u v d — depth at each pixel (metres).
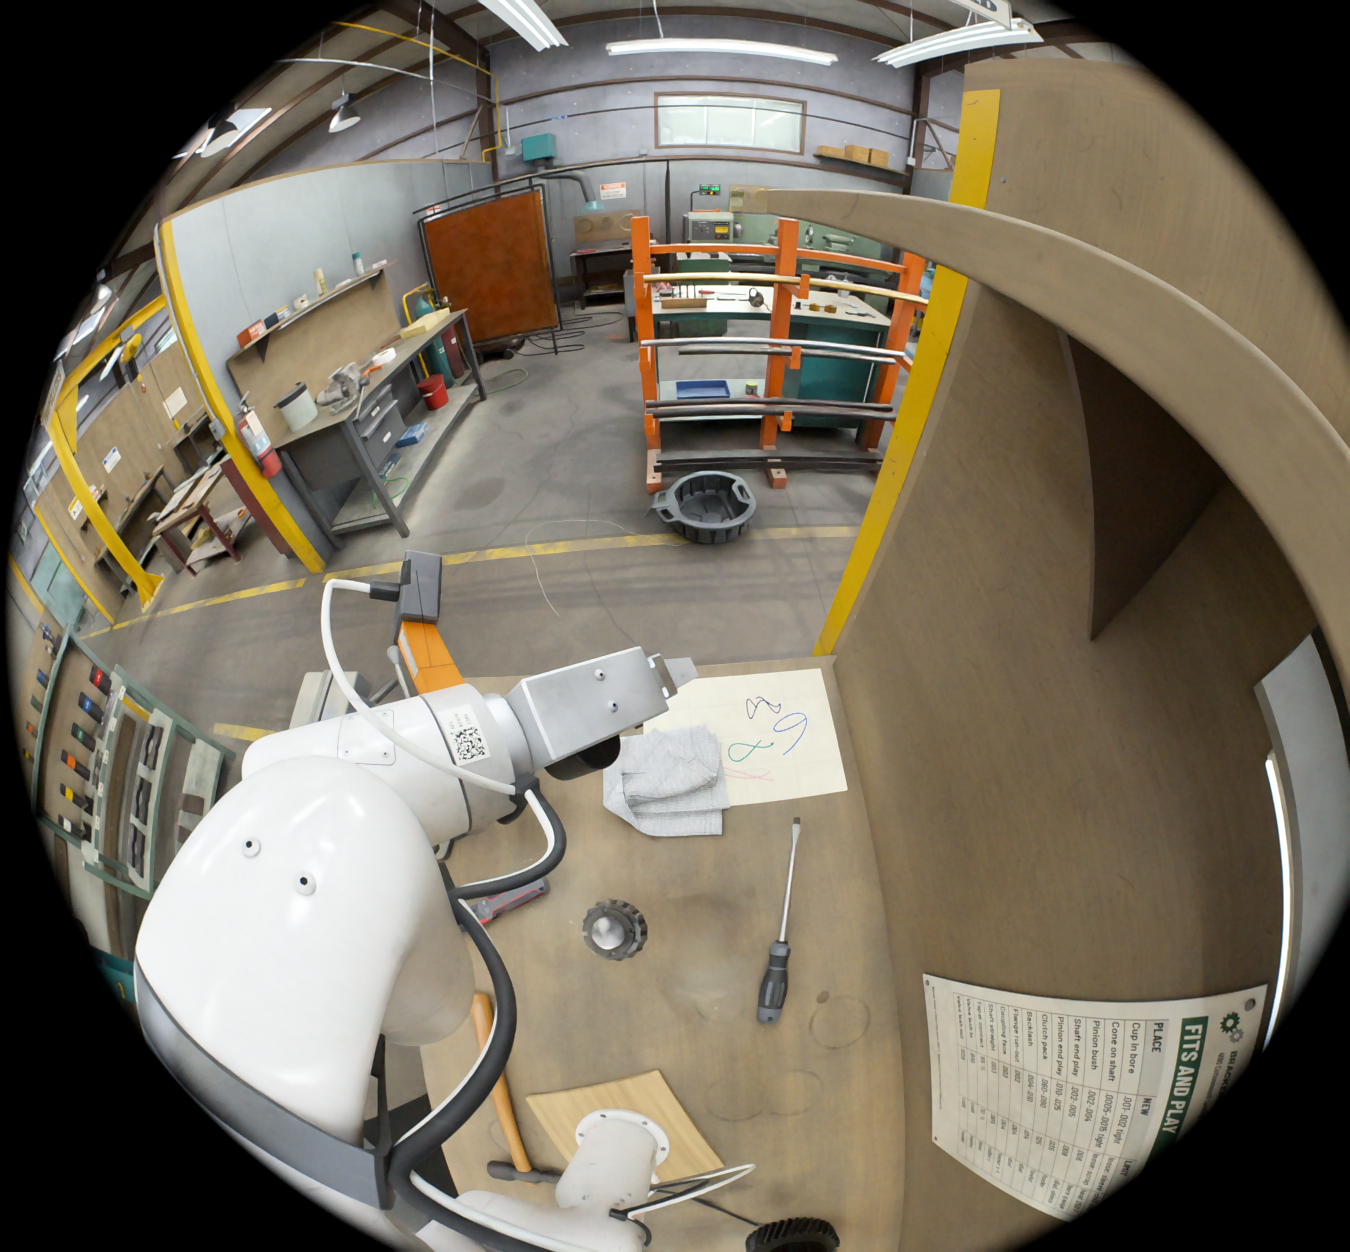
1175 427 0.075
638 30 1.632
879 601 0.520
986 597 0.309
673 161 3.657
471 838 0.530
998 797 0.286
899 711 0.476
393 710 0.164
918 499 0.402
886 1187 0.172
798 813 0.573
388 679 1.647
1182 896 0.092
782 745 0.634
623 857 0.533
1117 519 0.112
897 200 0.078
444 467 2.612
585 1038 0.372
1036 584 0.248
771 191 0.180
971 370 0.277
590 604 1.909
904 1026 0.359
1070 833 0.199
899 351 2.016
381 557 2.103
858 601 0.642
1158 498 0.102
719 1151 0.259
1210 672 0.107
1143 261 0.092
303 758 0.082
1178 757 0.123
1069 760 0.212
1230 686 0.093
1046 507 0.229
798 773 0.608
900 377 3.596
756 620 1.869
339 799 0.076
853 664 0.619
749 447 2.659
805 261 4.607
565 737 0.199
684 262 3.221
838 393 2.462
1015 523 0.264
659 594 1.946
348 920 0.054
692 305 1.957
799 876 0.519
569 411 2.985
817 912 0.488
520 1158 0.204
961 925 0.305
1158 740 0.139
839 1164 0.225
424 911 0.075
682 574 2.016
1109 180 0.075
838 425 2.664
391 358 1.940
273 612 1.856
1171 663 0.134
